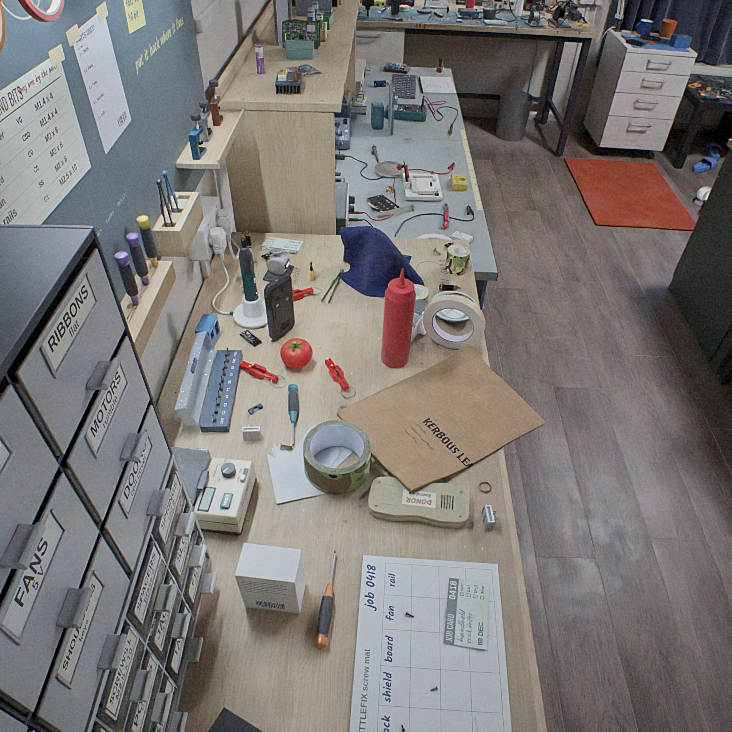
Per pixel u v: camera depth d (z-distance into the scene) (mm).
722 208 2345
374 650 719
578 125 4200
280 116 1241
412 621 746
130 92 804
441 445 949
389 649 720
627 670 1541
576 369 2374
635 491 1957
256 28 1520
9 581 420
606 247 3033
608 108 3599
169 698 583
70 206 661
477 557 815
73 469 411
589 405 2234
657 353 2455
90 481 438
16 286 376
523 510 1899
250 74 1339
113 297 467
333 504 872
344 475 848
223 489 825
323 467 851
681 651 1577
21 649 347
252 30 1504
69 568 407
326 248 1357
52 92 606
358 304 1211
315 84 1296
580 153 3853
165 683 658
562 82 4049
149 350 974
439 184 1811
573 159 3759
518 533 1839
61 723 395
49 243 413
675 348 2480
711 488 1969
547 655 1570
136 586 610
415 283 1232
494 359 2405
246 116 1242
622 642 1596
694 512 1900
